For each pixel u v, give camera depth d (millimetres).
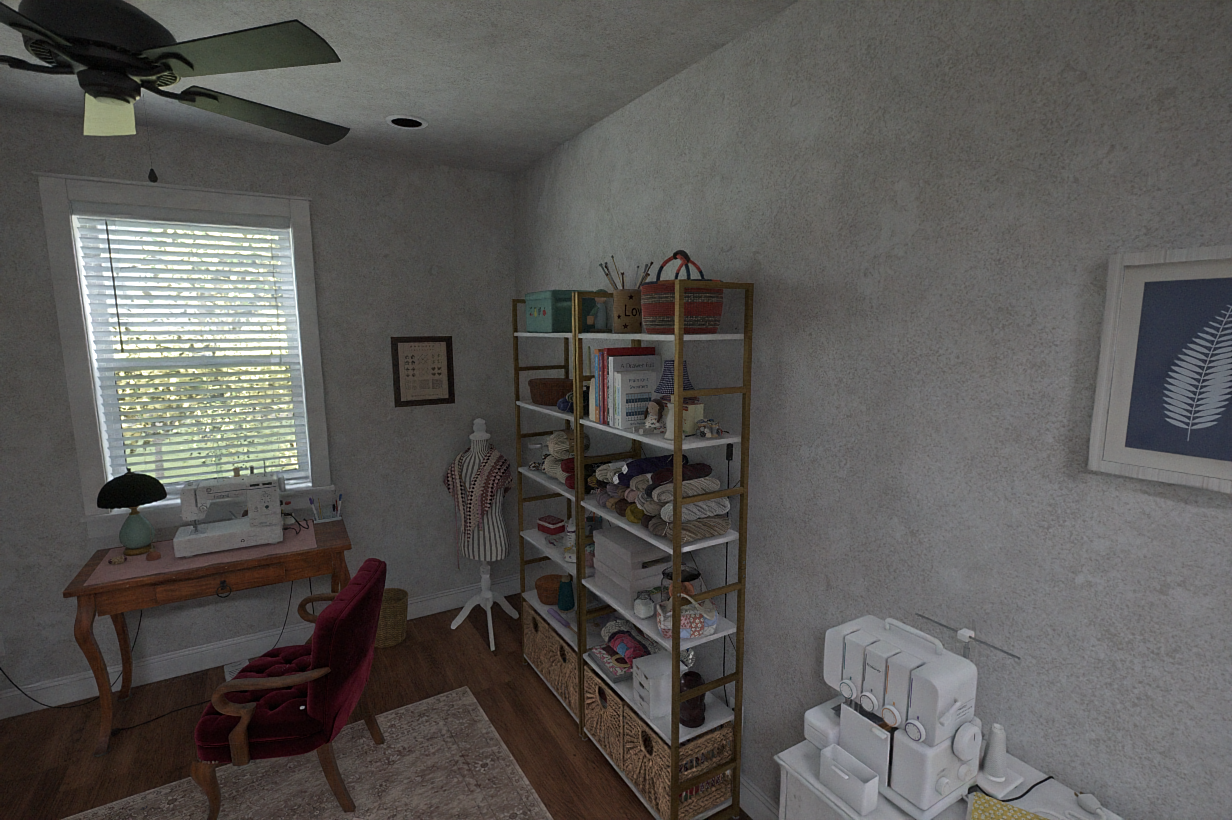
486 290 3730
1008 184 1308
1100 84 1155
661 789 2110
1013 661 1379
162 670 3091
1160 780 1161
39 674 2852
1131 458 1148
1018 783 1255
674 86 2276
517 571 4078
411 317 3521
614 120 2659
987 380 1379
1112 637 1210
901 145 1513
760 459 2037
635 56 2106
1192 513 1089
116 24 1356
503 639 3479
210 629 3191
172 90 2385
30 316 2683
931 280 1474
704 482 2069
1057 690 1304
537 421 3687
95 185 2732
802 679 1951
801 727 1972
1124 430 1154
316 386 3291
